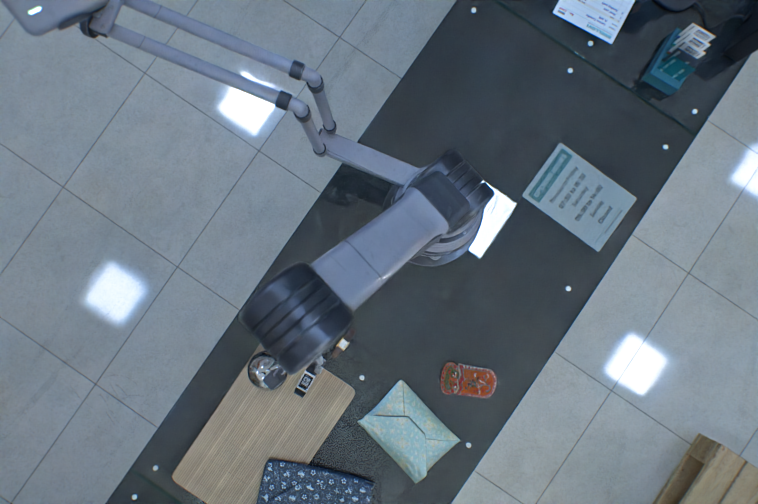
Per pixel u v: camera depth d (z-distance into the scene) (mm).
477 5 1117
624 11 1106
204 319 2100
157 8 621
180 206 2120
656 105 1109
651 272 2114
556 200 1098
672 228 2122
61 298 2102
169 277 2107
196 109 2138
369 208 1097
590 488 2076
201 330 2098
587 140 1105
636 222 1098
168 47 625
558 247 1095
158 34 2151
